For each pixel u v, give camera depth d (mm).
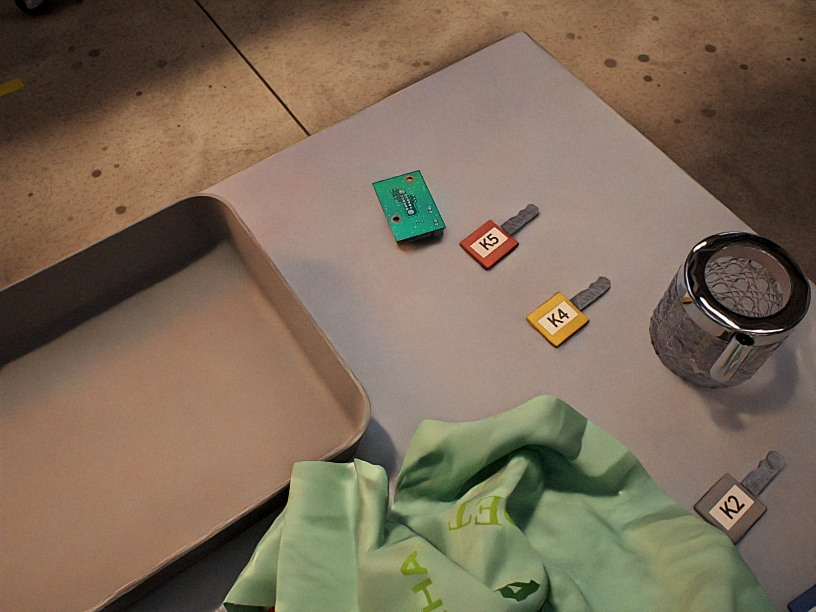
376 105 479
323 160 456
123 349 388
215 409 370
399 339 392
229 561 336
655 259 416
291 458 357
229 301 402
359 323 397
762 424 366
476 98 481
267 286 389
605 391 376
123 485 351
